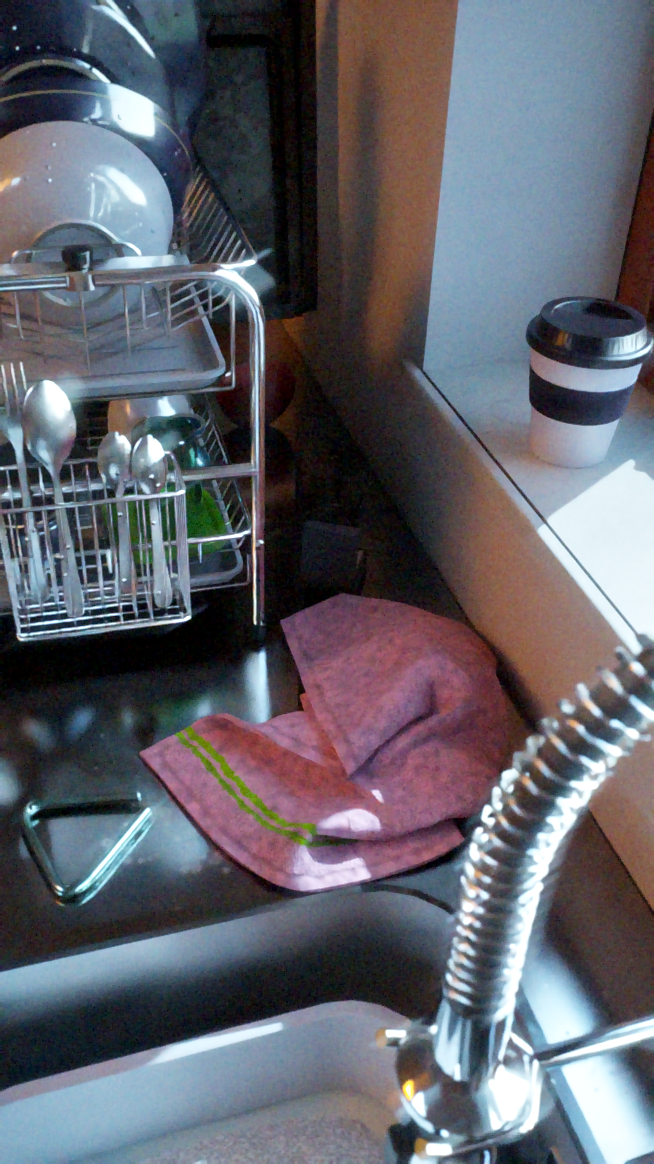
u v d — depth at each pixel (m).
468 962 0.340
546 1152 0.647
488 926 0.326
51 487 0.816
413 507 1.093
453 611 0.994
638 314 0.834
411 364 1.020
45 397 0.753
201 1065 0.725
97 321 0.825
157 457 0.806
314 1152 0.722
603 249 0.991
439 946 0.756
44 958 0.694
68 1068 0.759
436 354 1.007
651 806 0.721
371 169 1.070
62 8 0.843
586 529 0.802
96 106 0.757
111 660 0.925
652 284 0.966
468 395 0.972
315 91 1.121
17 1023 0.718
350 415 1.259
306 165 1.153
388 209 1.040
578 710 0.296
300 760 0.822
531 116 0.898
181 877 0.746
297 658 0.928
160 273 0.739
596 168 0.942
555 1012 0.673
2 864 0.749
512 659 0.908
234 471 0.847
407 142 0.969
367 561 1.056
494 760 0.817
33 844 0.752
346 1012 0.744
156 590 0.836
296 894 0.738
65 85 0.748
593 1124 0.617
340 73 1.119
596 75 0.893
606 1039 0.411
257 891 0.738
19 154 0.737
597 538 0.792
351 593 1.009
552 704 0.846
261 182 1.162
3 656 0.925
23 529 0.869
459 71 0.859
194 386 0.829
